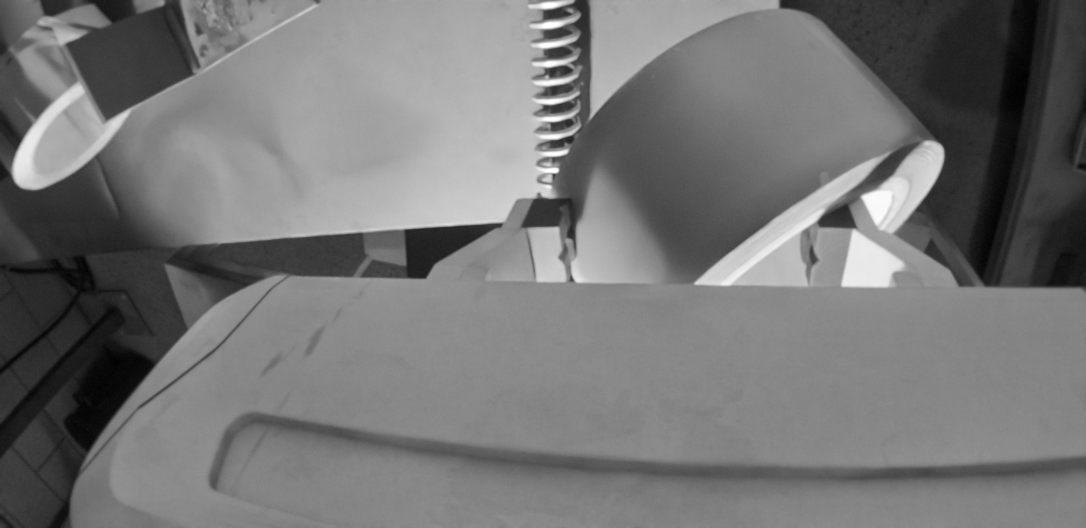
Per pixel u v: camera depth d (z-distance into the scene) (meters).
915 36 0.956
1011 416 0.061
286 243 1.600
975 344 0.072
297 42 0.290
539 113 0.280
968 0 0.884
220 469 0.078
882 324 0.079
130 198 0.387
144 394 0.084
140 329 2.047
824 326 0.081
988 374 0.067
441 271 0.123
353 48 0.287
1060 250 0.915
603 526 0.065
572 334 0.089
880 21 0.960
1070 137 0.787
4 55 0.224
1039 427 0.058
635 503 0.067
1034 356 0.067
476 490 0.071
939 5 0.908
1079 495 0.051
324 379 0.089
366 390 0.086
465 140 0.309
